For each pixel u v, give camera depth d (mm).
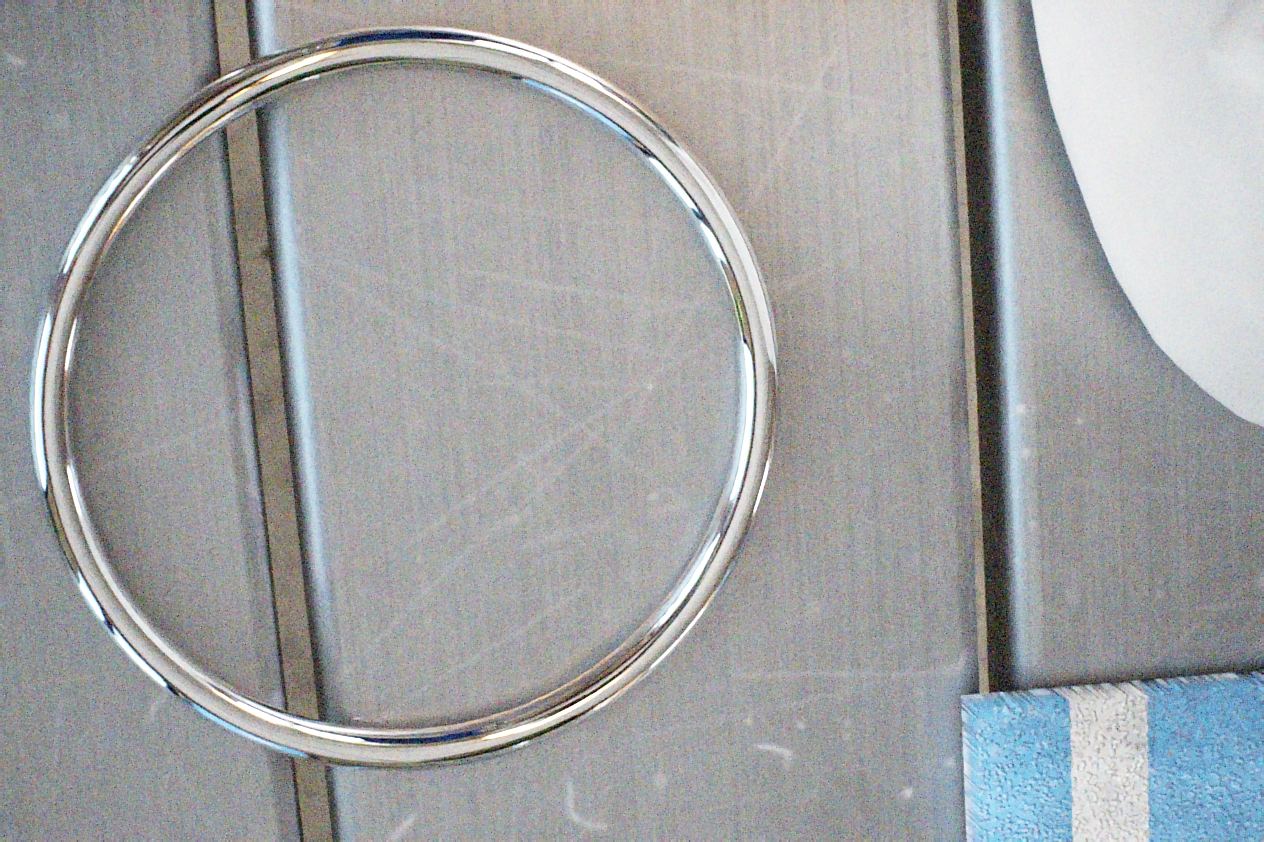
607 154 243
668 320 247
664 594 253
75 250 230
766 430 247
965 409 256
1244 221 223
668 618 249
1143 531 262
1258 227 220
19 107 230
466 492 246
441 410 244
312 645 252
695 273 247
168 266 236
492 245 242
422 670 249
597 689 249
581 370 246
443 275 242
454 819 253
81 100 232
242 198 932
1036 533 260
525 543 249
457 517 247
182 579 242
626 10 240
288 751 244
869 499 255
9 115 230
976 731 257
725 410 250
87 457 238
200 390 239
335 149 237
